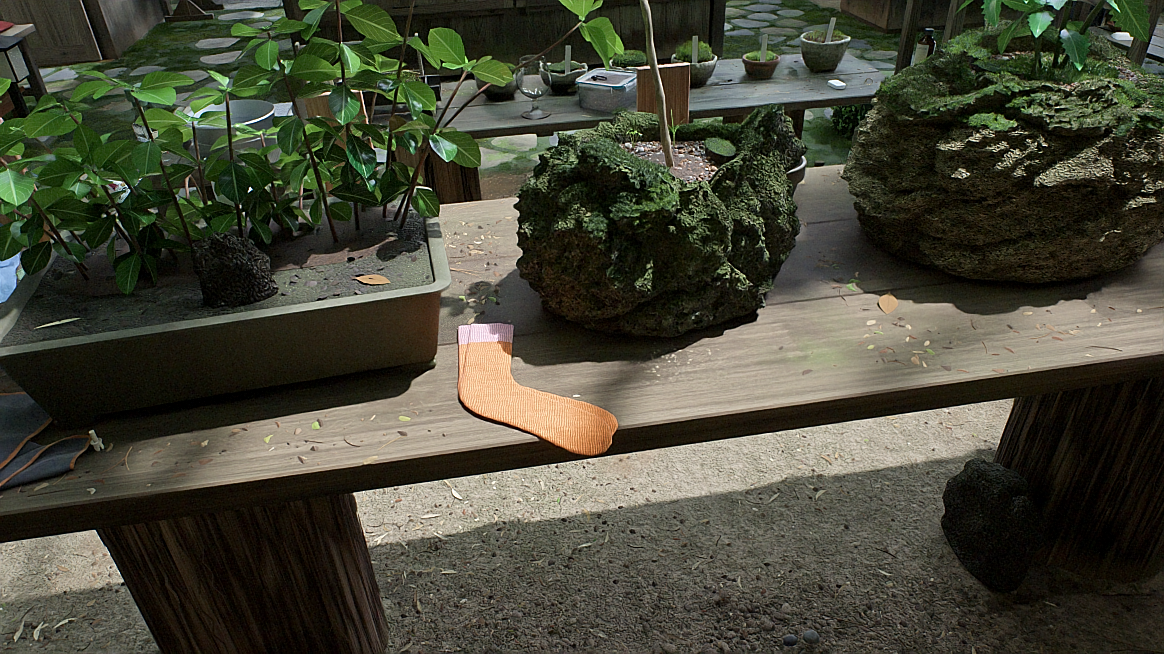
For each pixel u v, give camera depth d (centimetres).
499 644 141.0
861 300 103.0
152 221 83.3
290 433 84.5
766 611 145.1
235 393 90.7
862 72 251.6
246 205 91.5
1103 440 132.7
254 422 86.2
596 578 152.0
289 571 111.9
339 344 87.4
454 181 237.2
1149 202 96.8
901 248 109.0
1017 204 98.1
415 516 166.6
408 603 148.4
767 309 101.9
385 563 156.4
